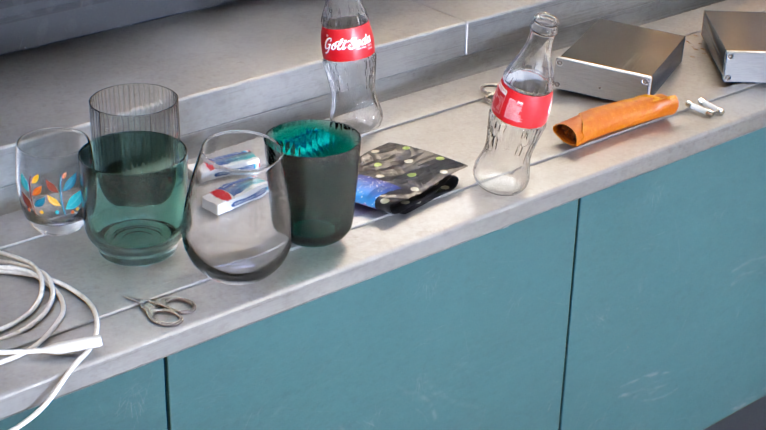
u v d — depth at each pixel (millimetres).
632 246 2024
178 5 1597
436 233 1315
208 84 1462
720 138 1546
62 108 1401
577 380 2053
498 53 1709
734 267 2213
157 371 1552
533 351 1963
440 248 1324
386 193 1337
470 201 1370
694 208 2088
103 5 1536
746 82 1644
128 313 1178
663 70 1618
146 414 1563
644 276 2068
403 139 1491
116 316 1174
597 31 1678
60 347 1115
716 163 2084
